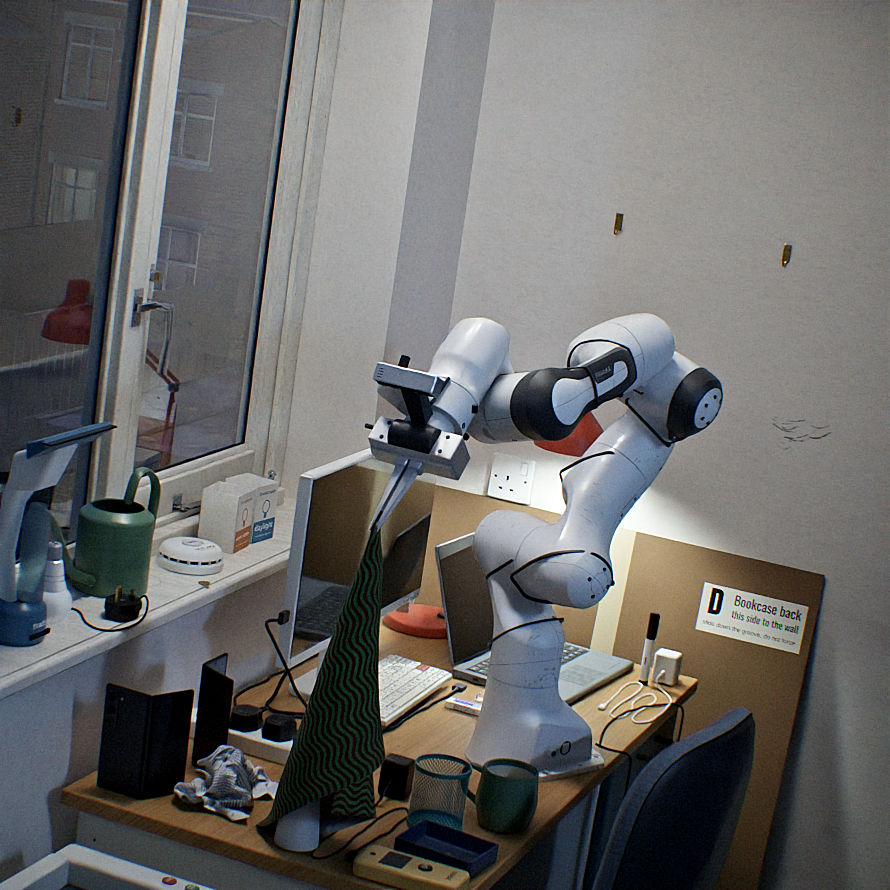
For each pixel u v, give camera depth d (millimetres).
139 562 3208
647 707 3677
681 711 3980
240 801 2983
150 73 3175
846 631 3872
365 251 3788
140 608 3124
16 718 2871
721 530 3934
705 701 3962
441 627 3897
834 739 3912
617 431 3305
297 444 3899
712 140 3826
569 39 3898
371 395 3827
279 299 3781
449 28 3763
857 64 3703
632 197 3900
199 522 3528
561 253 3970
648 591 3992
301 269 3805
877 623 3847
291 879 2885
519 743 3271
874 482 3810
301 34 3651
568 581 3164
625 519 4003
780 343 3837
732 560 3930
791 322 3823
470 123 3955
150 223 3265
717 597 3944
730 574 3933
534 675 3258
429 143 3793
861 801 3910
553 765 3312
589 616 4037
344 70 3749
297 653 3311
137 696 2959
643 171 3884
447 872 2831
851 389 3800
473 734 3332
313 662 3671
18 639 2929
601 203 3925
